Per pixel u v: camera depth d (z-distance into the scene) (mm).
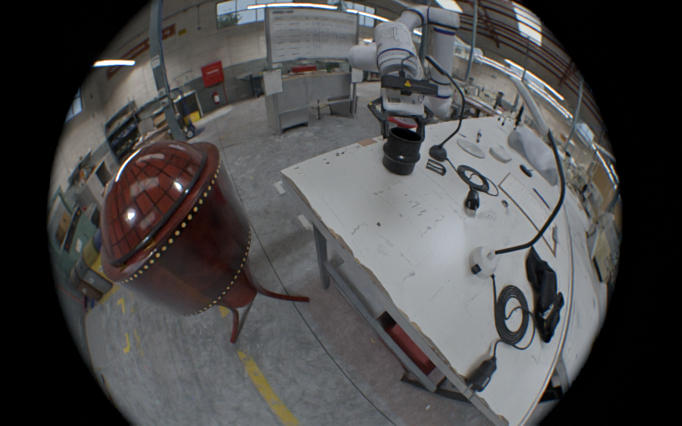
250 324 836
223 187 321
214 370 620
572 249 221
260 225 1266
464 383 134
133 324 606
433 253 271
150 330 644
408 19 365
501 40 2361
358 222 311
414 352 591
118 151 1990
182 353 629
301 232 1233
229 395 538
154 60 414
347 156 441
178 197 225
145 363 449
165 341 639
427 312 212
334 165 415
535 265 220
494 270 220
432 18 351
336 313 904
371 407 558
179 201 223
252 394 573
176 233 205
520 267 237
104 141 1340
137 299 754
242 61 3297
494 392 101
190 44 1878
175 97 2747
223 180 324
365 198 347
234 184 1565
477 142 605
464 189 380
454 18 278
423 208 334
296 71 2918
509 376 109
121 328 518
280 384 637
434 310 213
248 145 2059
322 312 906
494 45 3019
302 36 1288
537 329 142
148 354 514
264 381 637
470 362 153
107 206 128
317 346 787
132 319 629
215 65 2793
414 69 290
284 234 1221
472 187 378
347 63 4541
